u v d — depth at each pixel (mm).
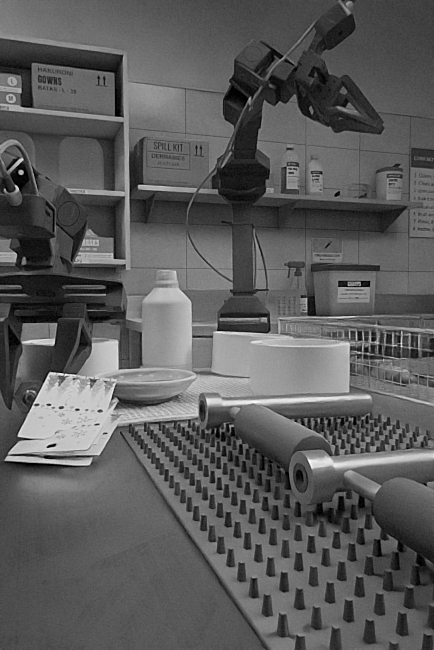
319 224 2727
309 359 521
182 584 195
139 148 2286
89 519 252
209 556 211
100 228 2375
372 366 577
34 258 500
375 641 158
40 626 171
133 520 251
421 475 259
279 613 162
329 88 727
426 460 260
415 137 2883
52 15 2280
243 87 827
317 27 751
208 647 160
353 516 245
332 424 425
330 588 178
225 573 198
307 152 2687
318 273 2611
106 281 506
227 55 2531
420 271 2937
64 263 538
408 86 2854
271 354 532
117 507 266
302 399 399
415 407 500
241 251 1104
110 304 503
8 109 1992
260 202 2524
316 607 165
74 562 212
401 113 2844
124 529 241
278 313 2428
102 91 2116
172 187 2253
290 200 2474
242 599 181
